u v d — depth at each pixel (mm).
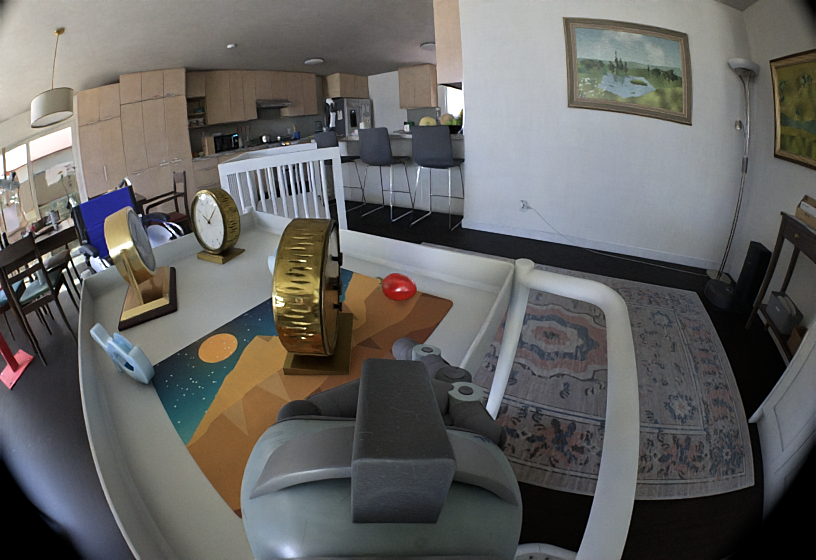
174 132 3212
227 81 3985
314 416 64
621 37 1437
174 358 210
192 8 1573
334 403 76
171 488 89
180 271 395
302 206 2372
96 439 73
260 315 295
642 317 1244
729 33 784
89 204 894
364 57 4794
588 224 2145
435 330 274
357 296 334
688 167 1488
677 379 774
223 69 3850
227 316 291
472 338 258
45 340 777
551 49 1830
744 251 1177
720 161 1275
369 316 297
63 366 697
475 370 216
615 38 1469
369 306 314
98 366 163
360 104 6511
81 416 503
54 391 500
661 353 955
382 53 4596
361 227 2936
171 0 1282
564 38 1734
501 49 2048
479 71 2222
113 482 55
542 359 1129
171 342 234
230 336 256
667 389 753
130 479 76
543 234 2389
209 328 266
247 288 353
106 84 2206
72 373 697
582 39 1625
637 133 1682
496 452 57
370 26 3139
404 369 54
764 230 902
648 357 964
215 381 195
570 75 1786
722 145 1224
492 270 330
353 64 5295
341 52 4283
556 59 1842
